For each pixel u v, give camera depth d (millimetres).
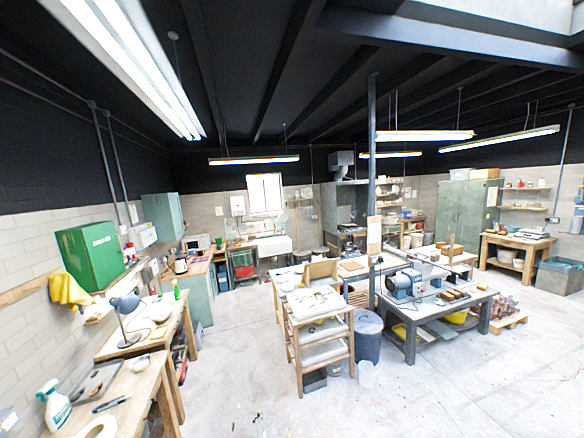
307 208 4451
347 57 1627
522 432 1467
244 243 3970
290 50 1289
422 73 1698
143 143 2696
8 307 937
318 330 1891
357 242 5213
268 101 2088
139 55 578
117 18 455
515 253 3540
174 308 1906
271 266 4627
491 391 1758
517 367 1949
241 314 3133
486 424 1533
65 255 1257
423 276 2250
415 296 2159
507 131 3637
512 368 1944
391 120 3492
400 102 2587
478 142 3335
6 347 909
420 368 2024
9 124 1044
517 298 2969
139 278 2103
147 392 1177
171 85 823
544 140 3222
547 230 3314
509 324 2404
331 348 1972
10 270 965
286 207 4503
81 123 1576
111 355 1417
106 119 1918
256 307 3285
